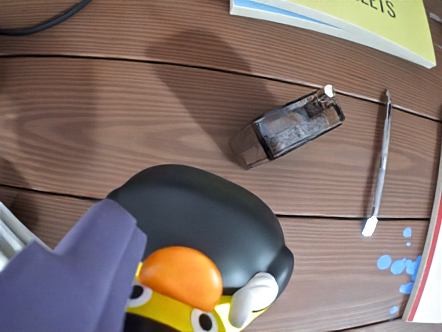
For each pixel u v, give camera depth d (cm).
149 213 8.8
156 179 9.3
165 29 21.1
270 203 21.1
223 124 21.1
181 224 8.6
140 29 20.8
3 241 12.0
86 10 20.2
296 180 21.6
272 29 22.7
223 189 9.5
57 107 19.1
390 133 23.7
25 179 18.2
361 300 21.6
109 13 20.5
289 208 21.3
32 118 18.7
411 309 21.6
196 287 5.7
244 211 9.1
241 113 21.4
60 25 19.7
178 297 5.8
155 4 21.2
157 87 20.5
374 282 21.9
